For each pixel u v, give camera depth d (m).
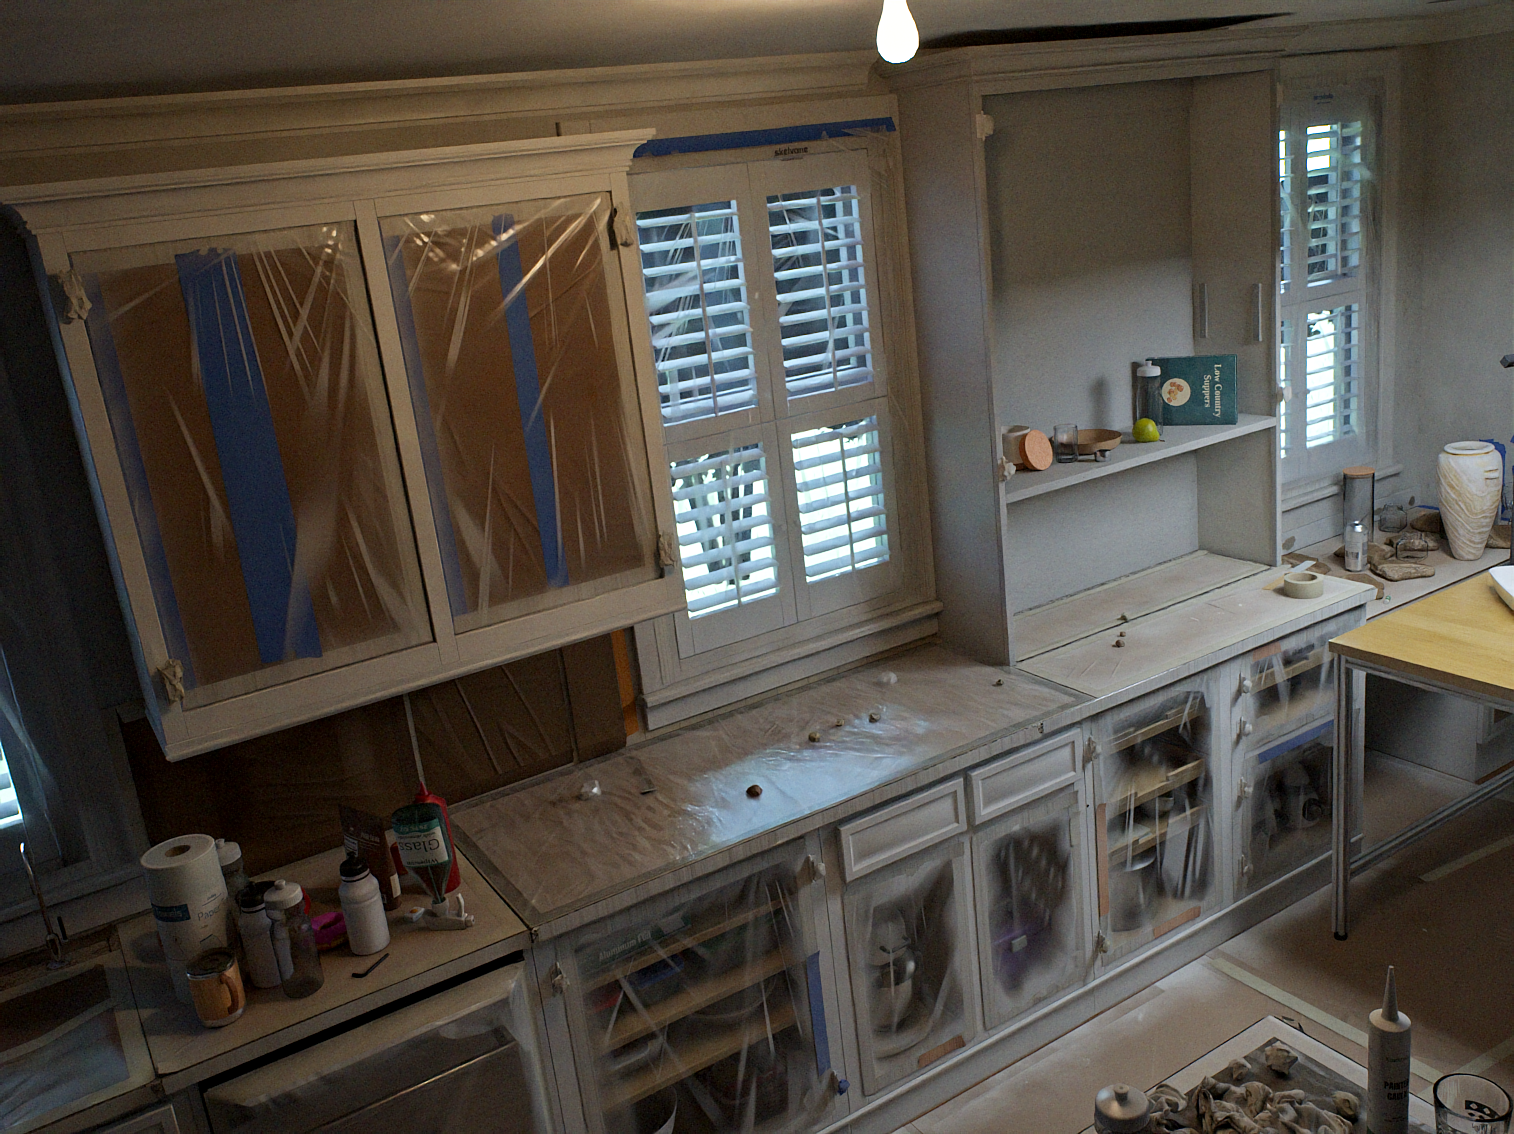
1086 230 3.820
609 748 3.269
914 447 3.603
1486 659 3.270
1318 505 4.622
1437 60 4.506
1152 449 3.723
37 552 2.525
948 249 3.344
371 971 2.448
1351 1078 1.893
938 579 3.718
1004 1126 3.166
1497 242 4.479
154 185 2.201
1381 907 3.856
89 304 2.203
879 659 3.695
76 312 2.190
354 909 2.472
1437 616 3.577
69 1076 2.256
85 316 2.201
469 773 3.090
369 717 2.936
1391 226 4.563
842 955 3.006
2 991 2.523
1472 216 4.531
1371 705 4.777
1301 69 4.178
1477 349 4.626
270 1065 2.307
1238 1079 1.917
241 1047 2.266
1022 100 3.587
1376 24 4.258
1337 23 4.144
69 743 2.608
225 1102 2.253
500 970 2.514
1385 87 4.411
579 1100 2.694
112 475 2.285
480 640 2.703
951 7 2.508
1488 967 3.537
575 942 2.619
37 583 2.536
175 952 2.377
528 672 3.125
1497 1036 3.275
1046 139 3.680
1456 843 4.138
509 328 2.625
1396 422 4.806
